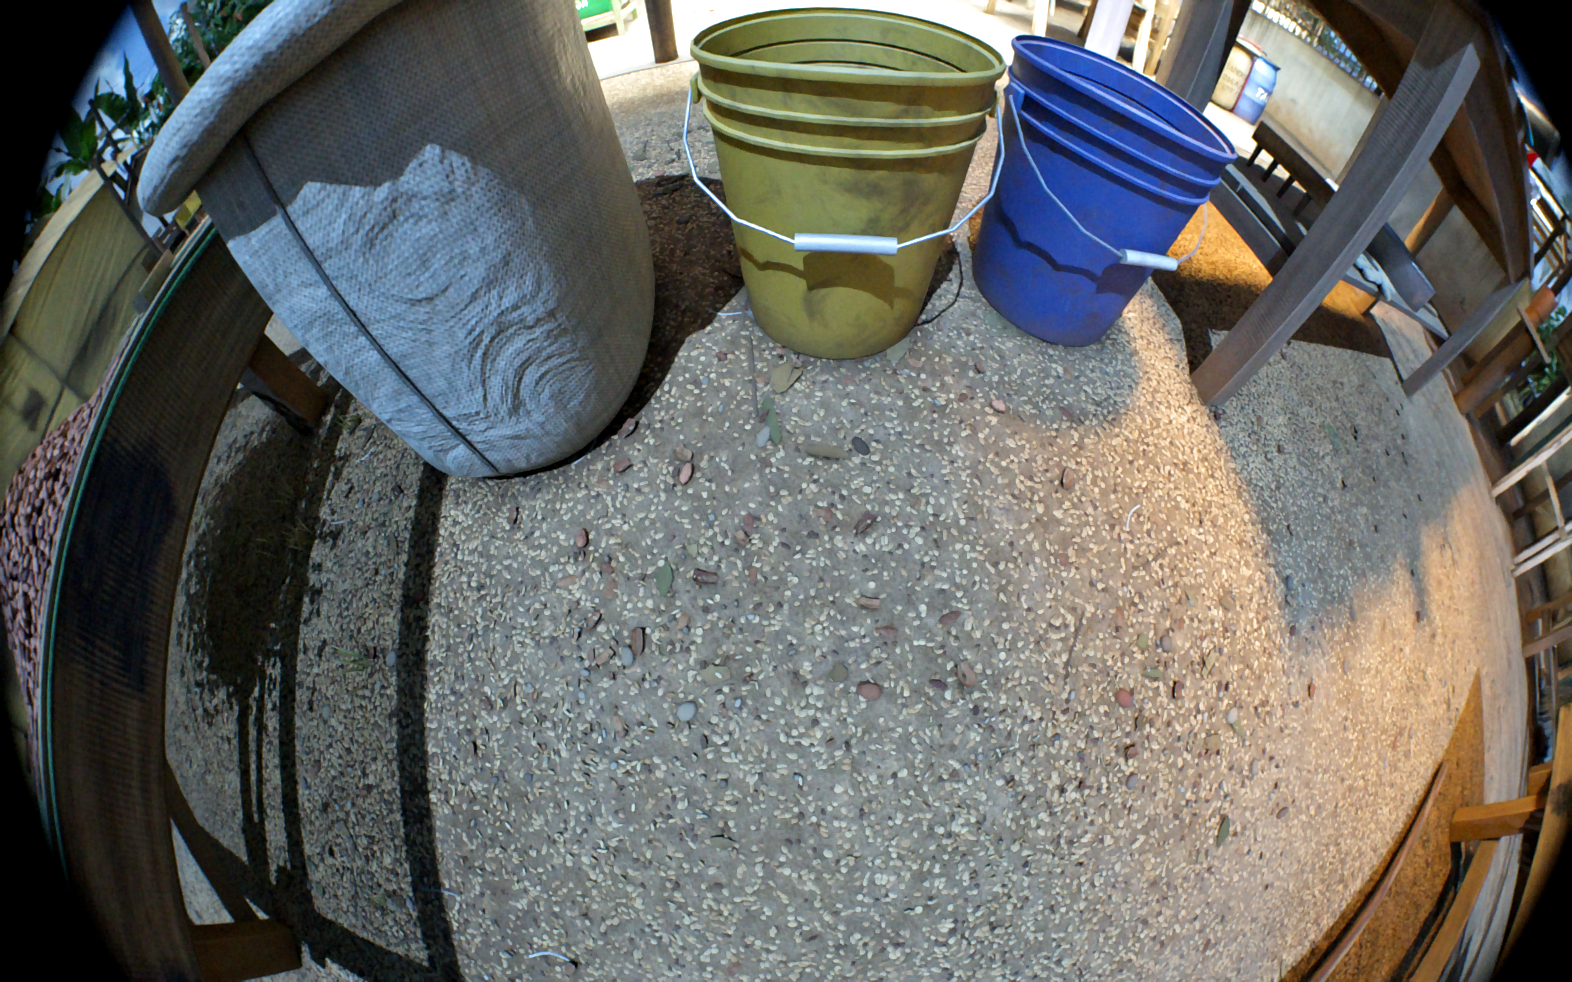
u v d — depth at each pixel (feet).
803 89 0.902
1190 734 1.284
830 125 0.987
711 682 1.429
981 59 1.115
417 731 1.293
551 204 1.000
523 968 0.952
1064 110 1.112
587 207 1.131
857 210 1.245
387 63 0.404
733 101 1.018
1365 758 1.048
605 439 1.802
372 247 0.661
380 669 1.376
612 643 1.481
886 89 0.880
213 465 1.825
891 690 1.428
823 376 1.918
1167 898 1.026
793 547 1.624
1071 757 1.308
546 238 1.028
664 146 2.860
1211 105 5.754
